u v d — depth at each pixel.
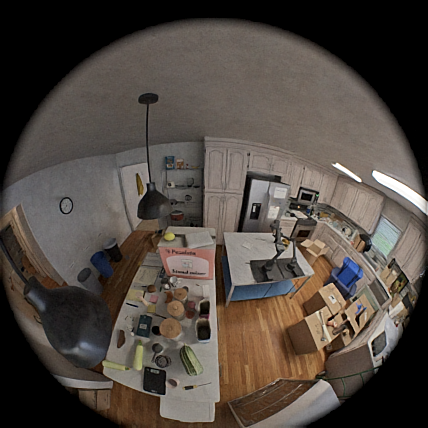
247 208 2.275
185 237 1.054
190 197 2.952
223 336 1.348
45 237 0.678
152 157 2.331
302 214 2.776
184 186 2.743
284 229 2.796
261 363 0.948
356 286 1.279
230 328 1.453
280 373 0.749
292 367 0.775
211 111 0.671
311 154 1.449
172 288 1.093
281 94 0.292
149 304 0.913
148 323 0.726
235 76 0.234
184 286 1.086
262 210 2.235
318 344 0.697
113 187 2.374
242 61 0.132
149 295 0.991
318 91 0.147
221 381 0.771
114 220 2.566
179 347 0.636
